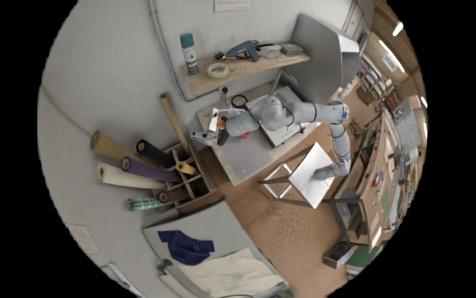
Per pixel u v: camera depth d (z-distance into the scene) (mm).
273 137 810
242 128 409
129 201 445
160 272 246
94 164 399
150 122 774
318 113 336
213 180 1539
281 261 865
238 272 382
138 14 241
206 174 1219
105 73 323
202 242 514
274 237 1121
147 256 309
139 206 471
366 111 2362
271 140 809
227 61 571
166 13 313
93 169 371
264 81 1132
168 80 610
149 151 704
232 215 631
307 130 939
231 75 548
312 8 528
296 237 1078
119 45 288
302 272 615
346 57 996
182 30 423
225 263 431
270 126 334
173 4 293
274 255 949
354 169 1291
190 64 484
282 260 874
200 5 355
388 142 854
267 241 1095
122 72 393
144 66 455
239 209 1354
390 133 953
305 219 1219
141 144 691
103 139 405
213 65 554
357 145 1792
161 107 735
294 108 338
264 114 345
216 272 373
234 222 606
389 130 988
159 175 691
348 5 451
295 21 625
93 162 395
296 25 659
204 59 615
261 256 461
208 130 418
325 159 802
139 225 503
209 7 381
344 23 754
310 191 686
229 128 438
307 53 731
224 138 473
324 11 564
